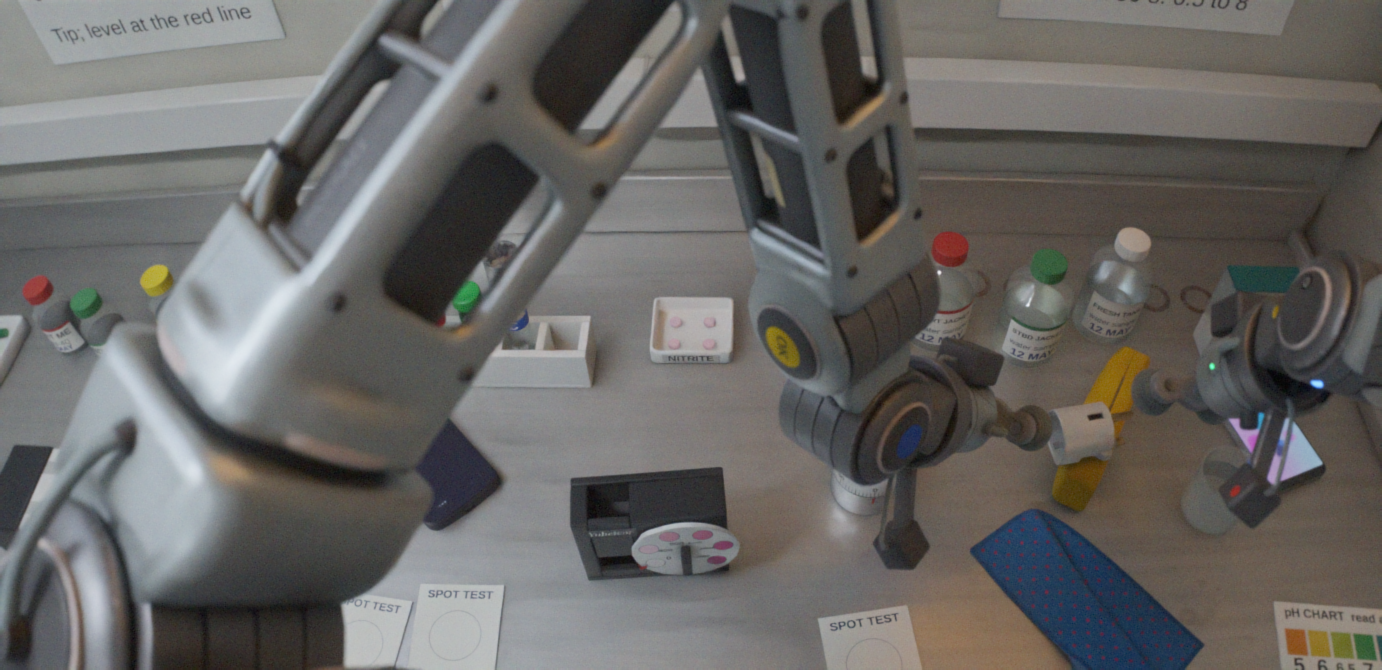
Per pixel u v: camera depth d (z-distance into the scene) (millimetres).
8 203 1049
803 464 861
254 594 272
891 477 570
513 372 910
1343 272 409
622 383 927
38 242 1097
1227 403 529
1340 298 405
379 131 275
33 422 932
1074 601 746
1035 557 779
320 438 263
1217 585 756
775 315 461
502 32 252
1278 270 837
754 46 362
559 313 987
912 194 425
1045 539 784
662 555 755
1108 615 740
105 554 257
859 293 433
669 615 777
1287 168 938
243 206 290
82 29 859
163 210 1048
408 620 782
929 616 763
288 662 295
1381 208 855
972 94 861
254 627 285
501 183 285
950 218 1013
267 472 255
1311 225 993
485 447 889
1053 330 862
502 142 266
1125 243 844
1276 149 920
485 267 975
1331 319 407
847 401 490
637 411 906
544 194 1014
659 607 782
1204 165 947
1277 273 835
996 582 776
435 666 754
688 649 758
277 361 251
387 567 308
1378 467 813
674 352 923
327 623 313
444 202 276
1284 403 482
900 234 433
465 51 252
